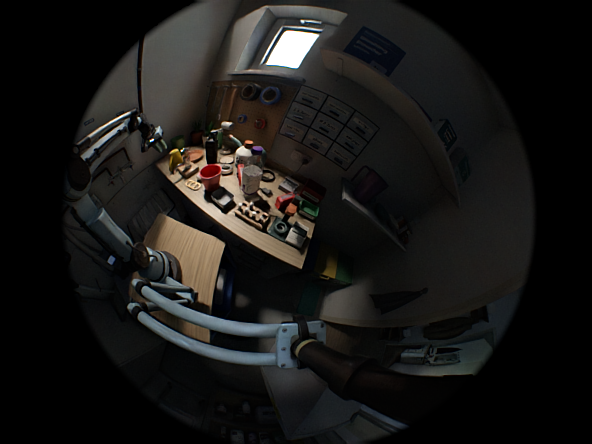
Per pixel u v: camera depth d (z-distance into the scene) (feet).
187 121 1.180
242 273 3.241
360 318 1.871
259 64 0.748
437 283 0.713
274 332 0.242
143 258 0.273
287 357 0.170
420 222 1.747
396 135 1.094
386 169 1.601
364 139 1.095
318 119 1.101
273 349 1.770
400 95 0.384
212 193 1.253
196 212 1.478
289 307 3.152
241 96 1.045
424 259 1.277
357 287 2.765
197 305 0.713
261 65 0.775
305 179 2.306
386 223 1.870
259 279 3.379
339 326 3.122
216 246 1.304
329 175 2.133
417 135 0.807
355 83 0.740
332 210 2.718
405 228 1.685
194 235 1.196
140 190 0.740
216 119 1.575
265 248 1.310
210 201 1.286
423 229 1.594
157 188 1.292
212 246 1.272
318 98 0.878
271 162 2.230
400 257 1.972
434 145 0.565
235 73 0.689
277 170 2.327
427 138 0.614
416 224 1.861
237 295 2.721
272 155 2.158
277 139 1.878
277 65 0.798
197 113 1.274
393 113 0.850
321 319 3.175
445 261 0.744
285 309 3.057
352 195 1.732
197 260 1.051
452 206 0.850
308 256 2.970
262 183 1.912
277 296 3.260
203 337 0.466
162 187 1.480
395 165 1.463
